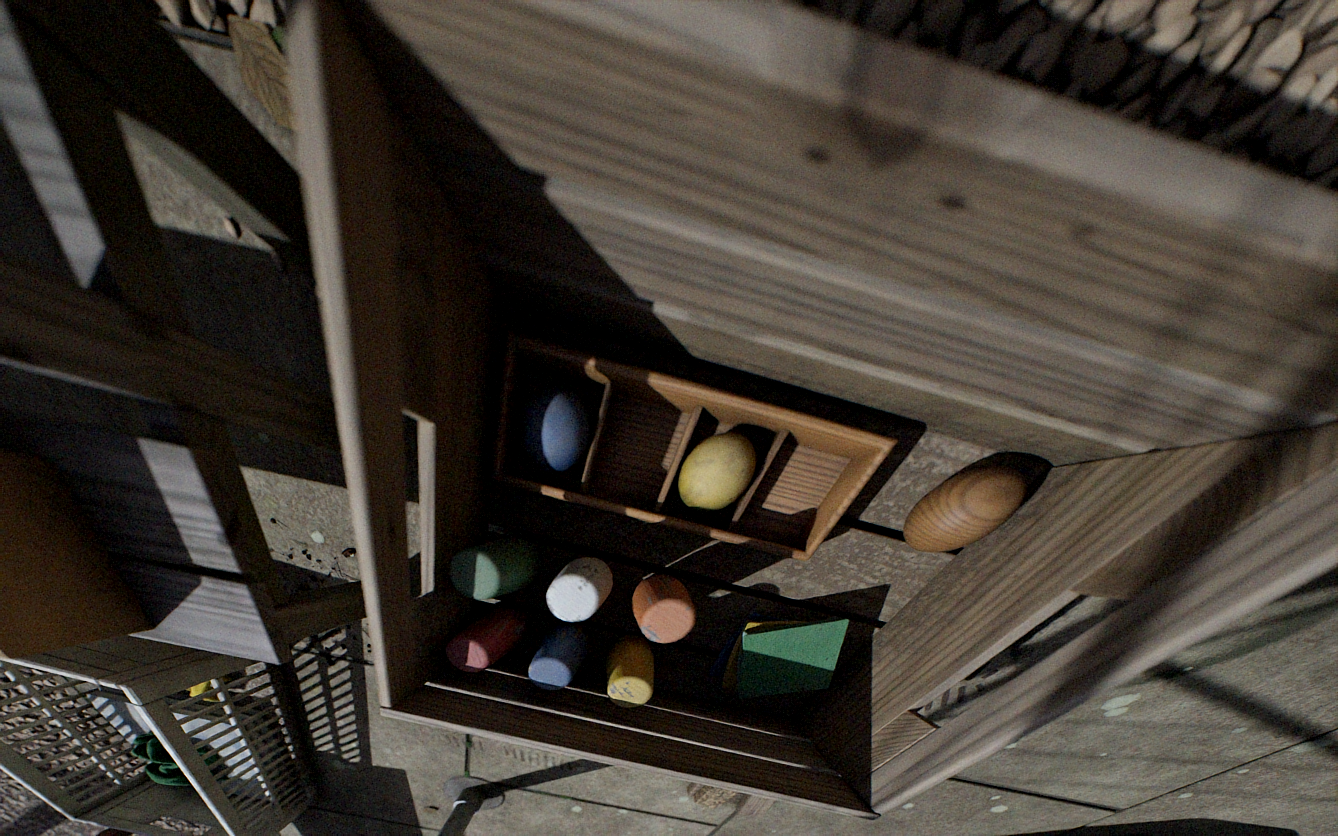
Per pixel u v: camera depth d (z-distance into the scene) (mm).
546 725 364
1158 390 194
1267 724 500
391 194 155
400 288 176
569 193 168
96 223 165
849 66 107
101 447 215
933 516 310
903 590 396
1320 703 471
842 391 275
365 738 757
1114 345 173
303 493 432
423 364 210
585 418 293
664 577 363
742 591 455
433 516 282
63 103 148
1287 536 187
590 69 118
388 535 235
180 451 212
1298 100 214
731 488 306
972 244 143
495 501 380
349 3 117
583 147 143
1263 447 204
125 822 759
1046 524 296
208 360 217
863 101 110
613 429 323
